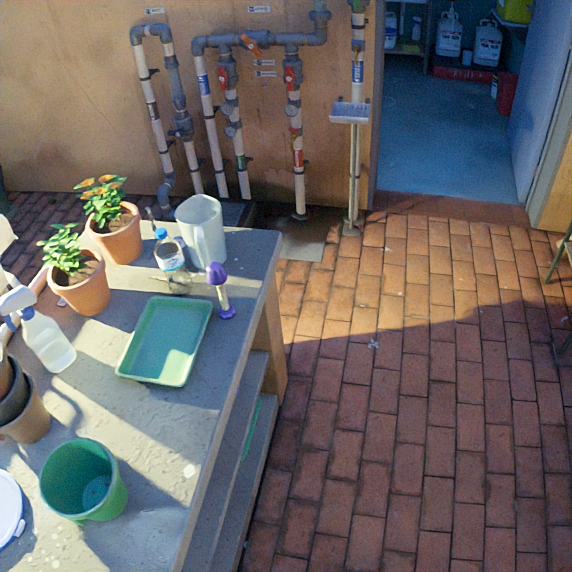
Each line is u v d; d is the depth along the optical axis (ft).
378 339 6.412
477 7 12.431
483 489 4.761
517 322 6.389
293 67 6.208
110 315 3.615
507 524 4.425
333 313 6.805
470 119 10.807
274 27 6.215
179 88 7.319
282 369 5.530
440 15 12.974
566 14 5.651
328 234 8.030
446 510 4.654
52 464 2.352
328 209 8.518
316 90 6.874
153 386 3.126
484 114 10.998
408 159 9.571
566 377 5.640
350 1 5.325
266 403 5.489
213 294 3.694
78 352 3.371
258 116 7.453
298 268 7.504
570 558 4.012
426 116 10.970
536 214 7.583
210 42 6.191
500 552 4.219
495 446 5.113
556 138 6.652
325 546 4.520
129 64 7.112
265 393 5.589
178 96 7.124
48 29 6.776
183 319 3.521
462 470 4.963
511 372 5.811
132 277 3.902
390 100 11.703
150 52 6.881
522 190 8.087
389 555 4.377
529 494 4.625
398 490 4.892
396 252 7.598
